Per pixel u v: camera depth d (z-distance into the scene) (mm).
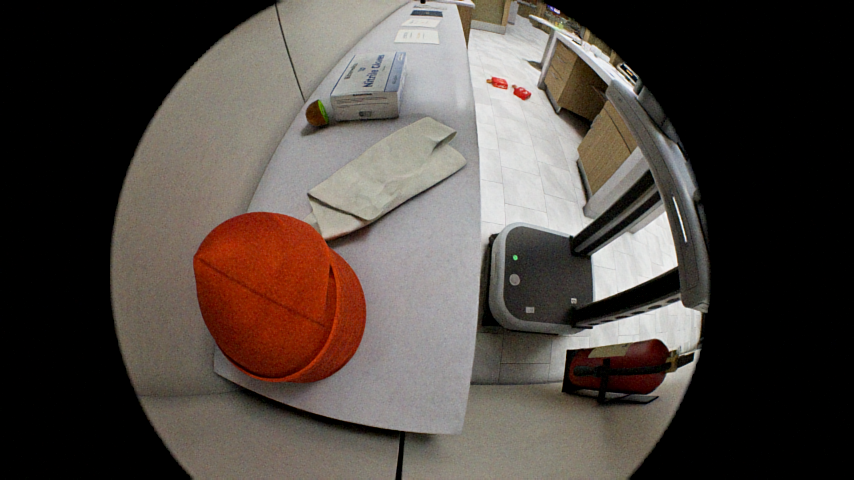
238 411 244
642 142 272
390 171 339
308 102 423
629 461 107
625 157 869
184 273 215
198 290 131
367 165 352
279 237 167
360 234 325
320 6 251
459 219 332
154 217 145
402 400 267
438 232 326
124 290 100
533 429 350
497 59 2072
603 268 1280
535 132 1612
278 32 209
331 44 409
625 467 100
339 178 332
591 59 778
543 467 189
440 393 269
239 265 137
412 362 280
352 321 249
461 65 474
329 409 261
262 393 262
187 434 111
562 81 1372
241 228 145
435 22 642
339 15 351
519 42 2503
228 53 140
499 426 391
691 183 180
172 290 192
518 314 947
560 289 975
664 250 1337
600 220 793
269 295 154
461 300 301
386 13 665
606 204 1178
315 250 195
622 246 1331
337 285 220
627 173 858
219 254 128
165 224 168
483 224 1350
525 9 3705
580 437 256
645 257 1310
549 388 841
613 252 1315
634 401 333
